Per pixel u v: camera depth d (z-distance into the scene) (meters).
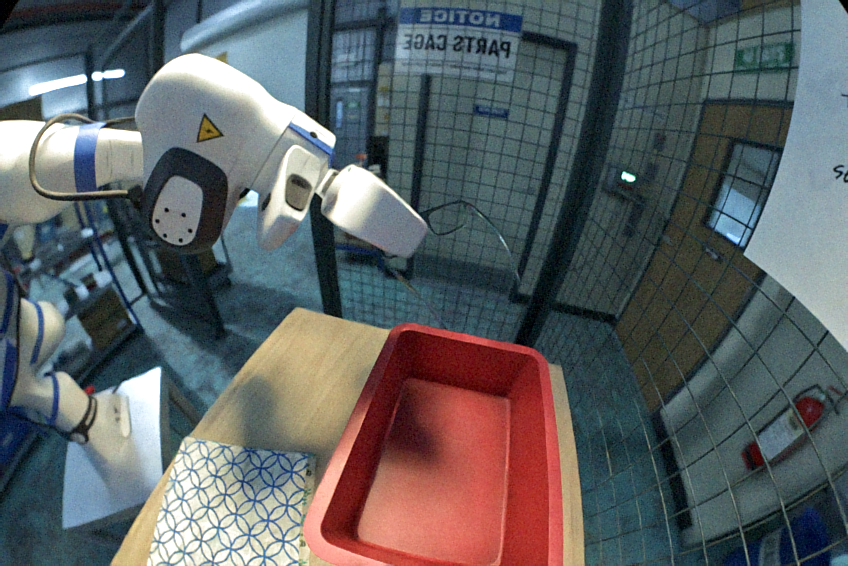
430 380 0.484
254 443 0.337
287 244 2.863
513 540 0.245
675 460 0.984
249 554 0.199
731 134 0.758
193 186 0.146
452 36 0.515
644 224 1.644
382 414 0.369
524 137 1.601
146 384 0.472
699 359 1.047
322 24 0.501
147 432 0.375
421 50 0.553
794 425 0.300
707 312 1.045
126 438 0.333
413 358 0.465
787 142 0.075
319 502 0.206
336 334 0.568
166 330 1.517
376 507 0.295
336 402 0.431
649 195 1.511
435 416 0.429
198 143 0.134
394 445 0.378
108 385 0.973
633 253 1.800
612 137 1.379
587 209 0.653
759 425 0.523
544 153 1.630
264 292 2.079
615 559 0.687
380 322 1.945
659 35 0.821
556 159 1.587
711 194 1.018
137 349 1.292
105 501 0.198
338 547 0.173
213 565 0.167
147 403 0.431
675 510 0.806
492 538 0.267
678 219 1.370
